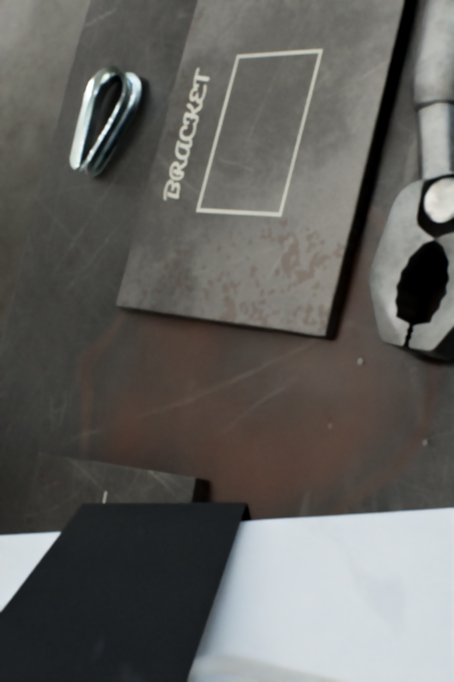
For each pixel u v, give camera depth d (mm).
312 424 443
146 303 511
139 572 67
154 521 75
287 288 459
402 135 445
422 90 421
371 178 450
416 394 414
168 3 561
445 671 57
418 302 419
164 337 508
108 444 516
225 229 489
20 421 561
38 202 593
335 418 436
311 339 452
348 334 441
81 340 545
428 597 65
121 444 510
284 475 445
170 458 488
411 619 62
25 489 547
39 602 63
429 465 404
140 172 544
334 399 438
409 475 408
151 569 67
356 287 444
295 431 447
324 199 456
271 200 475
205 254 494
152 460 495
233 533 72
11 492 554
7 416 569
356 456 425
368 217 447
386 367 426
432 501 400
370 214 447
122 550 70
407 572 68
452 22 421
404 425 415
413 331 401
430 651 59
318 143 465
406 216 415
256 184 483
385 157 449
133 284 520
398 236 415
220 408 476
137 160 548
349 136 455
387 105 452
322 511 430
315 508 432
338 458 431
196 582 65
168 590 64
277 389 458
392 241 416
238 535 75
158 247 515
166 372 502
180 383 495
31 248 588
